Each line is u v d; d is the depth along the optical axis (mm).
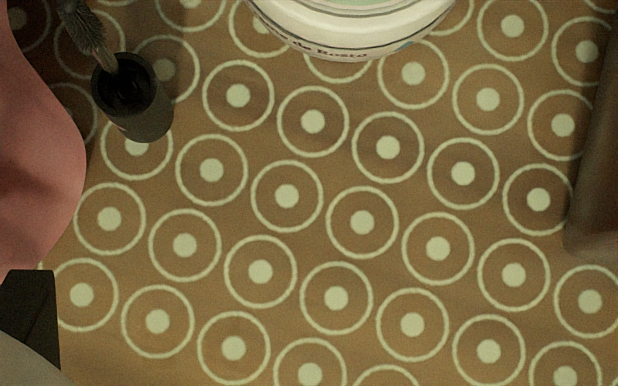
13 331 110
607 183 322
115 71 294
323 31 321
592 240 327
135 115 318
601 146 340
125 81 309
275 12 325
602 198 324
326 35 325
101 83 323
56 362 125
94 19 255
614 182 315
